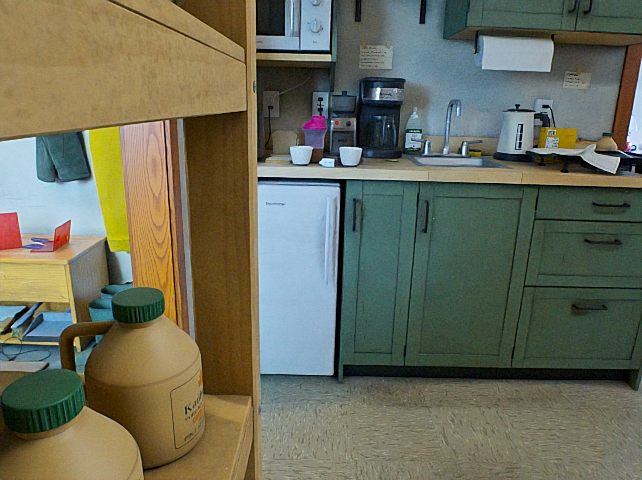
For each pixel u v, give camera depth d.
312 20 1.751
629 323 1.900
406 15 2.118
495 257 1.823
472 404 1.878
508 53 1.854
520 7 1.765
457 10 1.906
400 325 1.900
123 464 0.270
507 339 1.916
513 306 1.874
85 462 0.254
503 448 1.636
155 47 0.183
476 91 2.209
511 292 1.857
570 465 1.558
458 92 2.211
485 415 1.812
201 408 0.410
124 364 0.360
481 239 1.802
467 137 2.251
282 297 1.880
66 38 0.119
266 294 1.876
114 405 0.359
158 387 0.362
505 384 2.019
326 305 1.888
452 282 1.853
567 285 1.848
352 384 1.997
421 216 1.772
